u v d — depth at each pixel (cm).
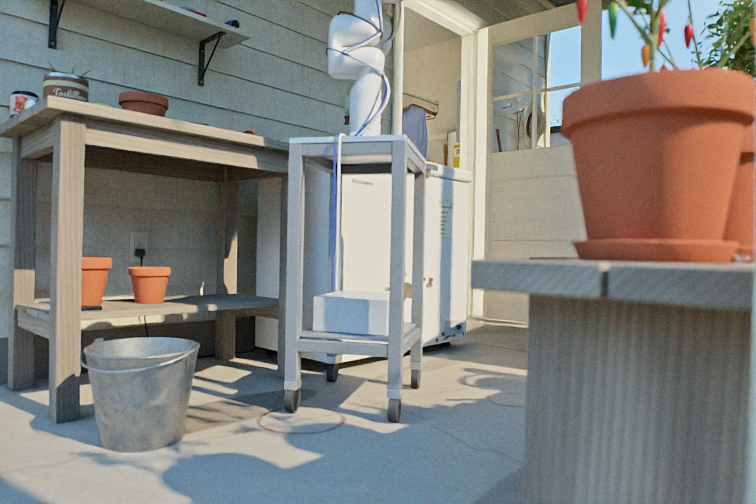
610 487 65.1
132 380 114.7
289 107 255.1
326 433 133.3
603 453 65.7
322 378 190.3
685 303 49.3
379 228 212.5
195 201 220.1
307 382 184.1
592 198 64.4
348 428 137.4
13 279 162.5
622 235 61.3
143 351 137.1
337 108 278.5
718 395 57.5
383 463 115.1
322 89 270.0
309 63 263.1
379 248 212.7
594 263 55.3
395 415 140.1
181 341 137.4
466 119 382.7
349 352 144.9
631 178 59.6
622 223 61.1
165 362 117.4
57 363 134.0
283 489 101.4
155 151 153.0
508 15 405.7
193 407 151.9
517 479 107.9
